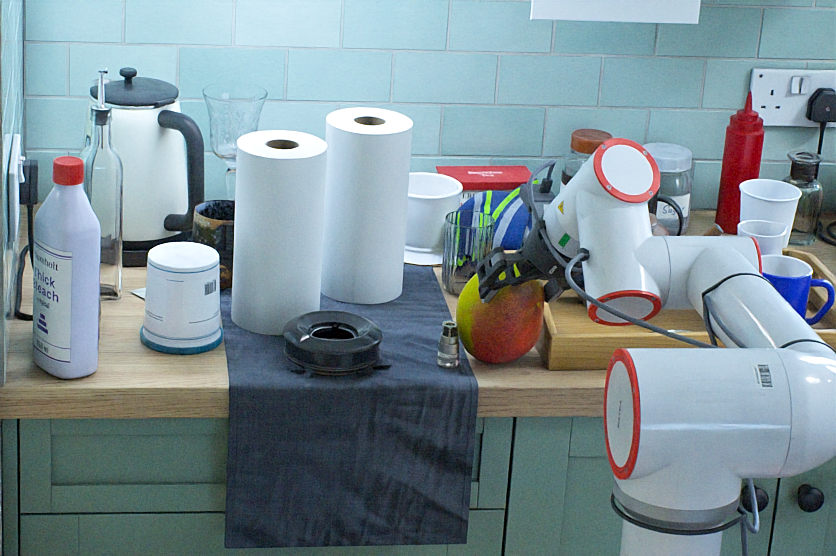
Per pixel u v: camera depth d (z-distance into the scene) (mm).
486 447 2556
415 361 2535
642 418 1800
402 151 2636
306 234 2545
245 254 2557
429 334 2613
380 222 2652
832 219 3116
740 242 2241
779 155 3098
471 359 2553
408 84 2976
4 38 2304
